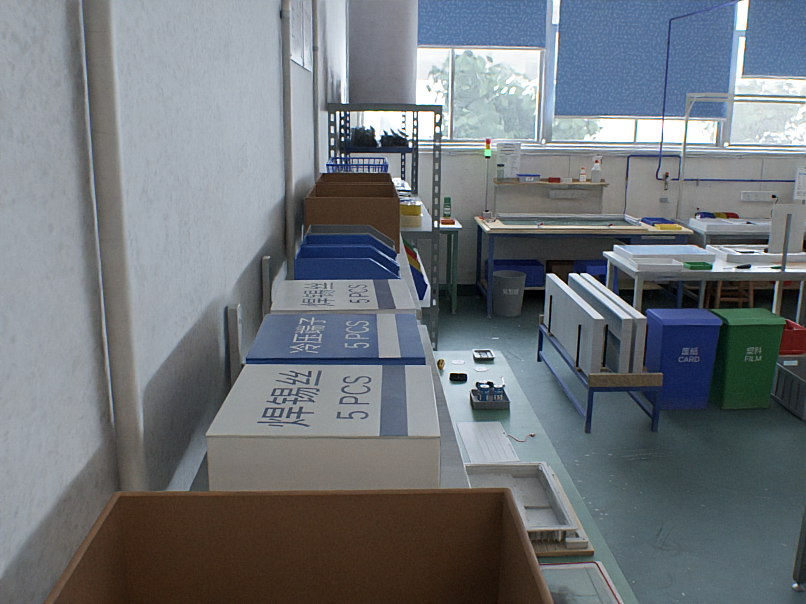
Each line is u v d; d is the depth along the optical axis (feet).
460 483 2.153
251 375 2.121
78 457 1.554
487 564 1.322
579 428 14.721
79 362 1.565
